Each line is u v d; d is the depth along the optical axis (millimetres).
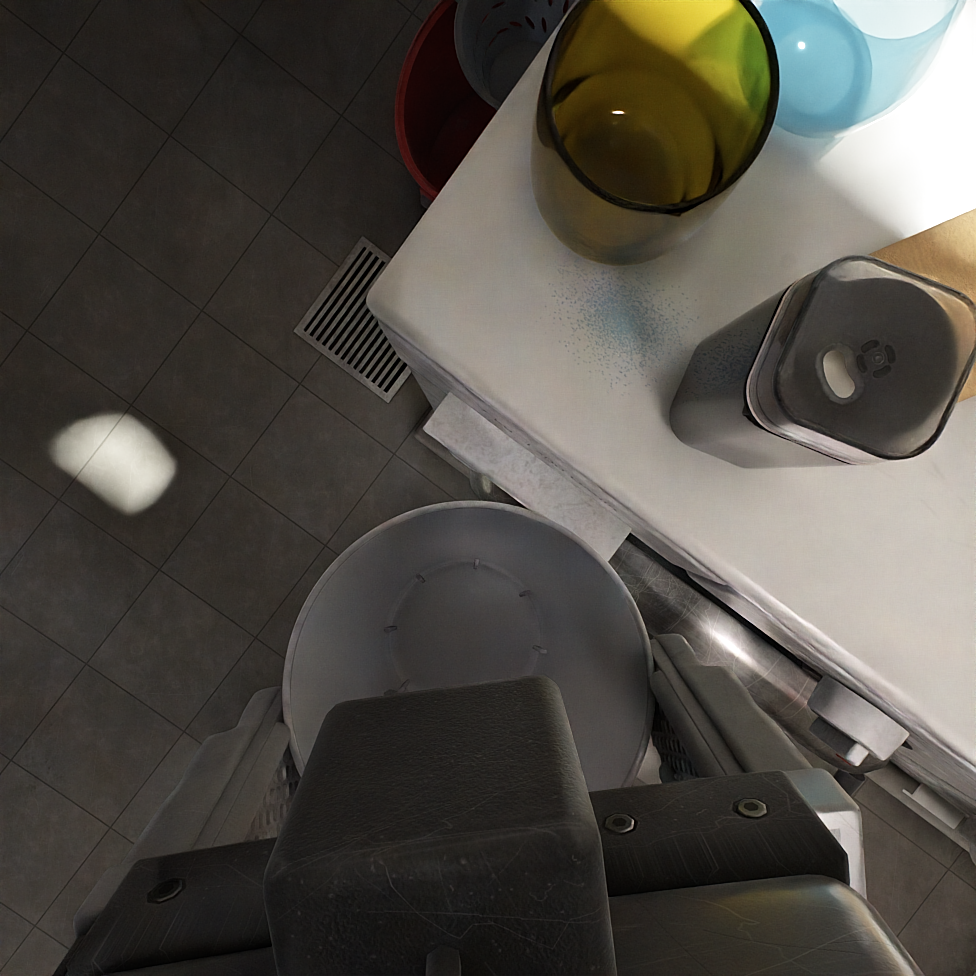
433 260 343
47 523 1335
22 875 1359
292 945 72
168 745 1355
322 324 1326
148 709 1352
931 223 347
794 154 344
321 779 85
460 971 72
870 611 353
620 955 84
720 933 85
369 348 1331
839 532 351
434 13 1075
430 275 343
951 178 346
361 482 1343
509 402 347
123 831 1359
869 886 1389
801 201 345
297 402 1335
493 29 1128
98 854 1360
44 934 1364
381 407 1338
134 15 1305
